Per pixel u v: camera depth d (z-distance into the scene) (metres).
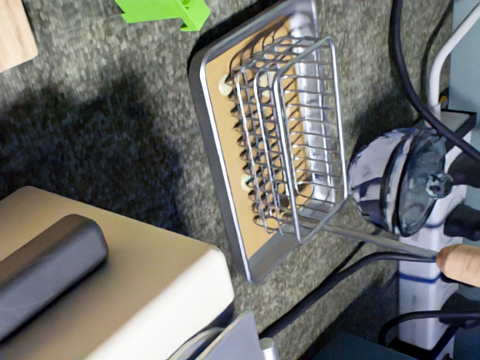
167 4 0.216
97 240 0.159
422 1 0.413
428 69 0.450
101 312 0.150
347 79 0.373
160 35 0.256
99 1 0.229
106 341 0.142
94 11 0.229
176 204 0.293
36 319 0.154
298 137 0.346
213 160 0.291
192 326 0.160
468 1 0.446
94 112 0.243
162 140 0.274
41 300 0.152
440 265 0.287
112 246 0.172
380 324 0.527
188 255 0.160
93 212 0.190
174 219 0.295
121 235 0.175
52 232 0.158
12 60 0.192
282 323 0.392
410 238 0.487
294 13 0.308
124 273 0.161
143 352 0.148
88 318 0.149
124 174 0.264
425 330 0.534
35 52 0.197
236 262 0.333
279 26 0.305
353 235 0.320
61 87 0.228
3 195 0.224
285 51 0.280
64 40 0.223
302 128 0.346
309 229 0.328
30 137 0.225
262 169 0.324
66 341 0.145
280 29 0.306
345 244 0.435
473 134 0.501
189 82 0.273
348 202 0.420
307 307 0.408
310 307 0.424
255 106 0.310
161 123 0.271
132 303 0.150
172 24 0.259
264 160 0.329
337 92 0.301
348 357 0.424
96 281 0.161
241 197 0.324
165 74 0.264
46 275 0.151
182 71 0.271
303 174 0.361
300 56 0.270
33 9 0.211
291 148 0.338
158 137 0.272
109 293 0.155
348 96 0.379
